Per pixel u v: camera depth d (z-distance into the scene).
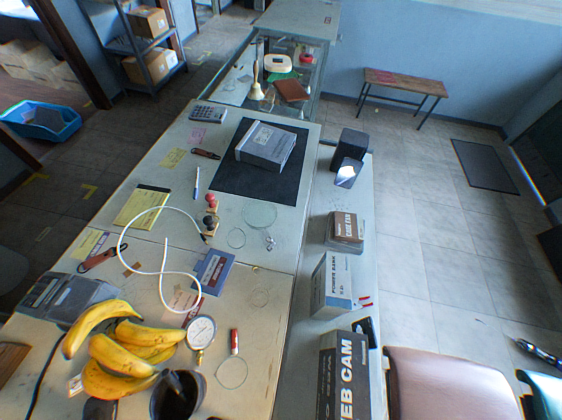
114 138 2.171
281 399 0.540
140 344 0.435
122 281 0.567
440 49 2.316
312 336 0.621
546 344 1.454
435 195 2.117
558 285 1.699
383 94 2.781
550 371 1.367
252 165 0.831
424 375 0.888
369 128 2.637
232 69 1.366
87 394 0.443
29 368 0.457
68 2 1.836
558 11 1.944
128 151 2.090
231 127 0.952
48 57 2.632
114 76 2.392
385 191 2.090
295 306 0.662
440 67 2.439
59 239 1.561
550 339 1.473
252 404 0.456
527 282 1.691
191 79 2.906
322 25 1.768
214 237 0.657
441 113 2.820
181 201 0.718
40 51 2.544
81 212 1.693
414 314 1.486
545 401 0.881
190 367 0.481
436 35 2.235
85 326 0.404
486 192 2.201
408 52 2.391
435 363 0.931
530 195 2.233
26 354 0.468
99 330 0.504
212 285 0.565
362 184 0.966
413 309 1.504
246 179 0.790
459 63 2.377
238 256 0.631
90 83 2.164
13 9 1.940
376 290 0.710
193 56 3.267
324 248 0.777
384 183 2.148
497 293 1.620
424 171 2.296
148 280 0.574
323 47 1.544
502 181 2.306
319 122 2.617
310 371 0.576
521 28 2.073
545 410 0.868
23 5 2.004
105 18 2.163
